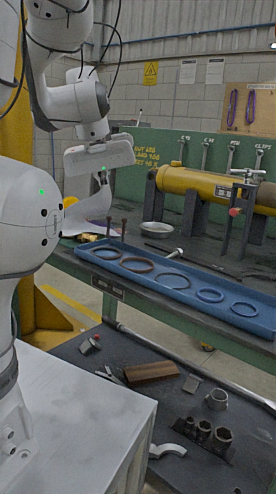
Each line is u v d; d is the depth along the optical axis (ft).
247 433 3.327
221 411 3.623
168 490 3.246
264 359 1.724
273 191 2.720
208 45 10.720
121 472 1.361
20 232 0.806
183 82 11.653
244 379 5.067
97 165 2.859
